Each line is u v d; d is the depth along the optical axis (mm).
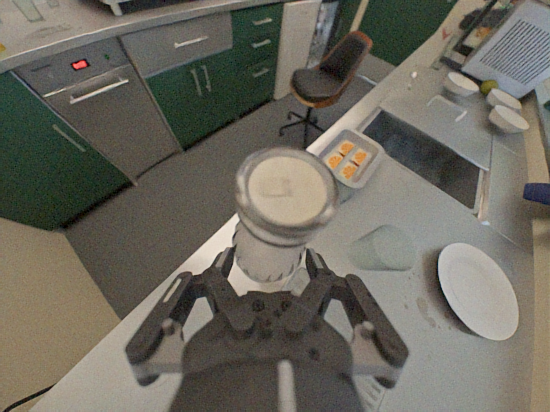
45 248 866
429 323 272
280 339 76
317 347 73
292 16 1339
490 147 523
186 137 1374
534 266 362
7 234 730
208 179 1410
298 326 74
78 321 712
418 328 267
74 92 742
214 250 289
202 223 1232
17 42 564
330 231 330
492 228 381
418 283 302
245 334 73
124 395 194
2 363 411
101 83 799
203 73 1141
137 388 199
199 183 1382
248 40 1236
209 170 1453
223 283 104
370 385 224
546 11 546
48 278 749
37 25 638
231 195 1365
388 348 71
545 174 471
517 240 374
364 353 76
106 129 939
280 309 93
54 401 181
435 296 294
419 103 593
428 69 785
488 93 720
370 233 338
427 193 406
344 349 72
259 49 1365
